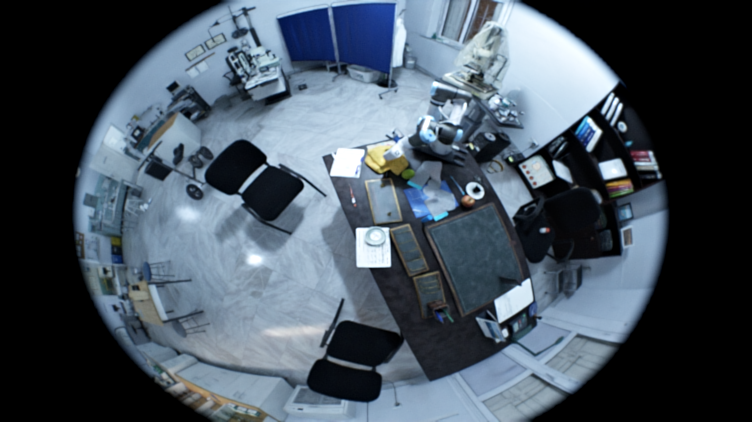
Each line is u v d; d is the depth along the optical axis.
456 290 0.705
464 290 0.704
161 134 1.120
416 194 0.845
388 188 0.836
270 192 1.141
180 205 1.621
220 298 1.323
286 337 1.245
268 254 1.482
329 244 1.515
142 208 1.510
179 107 1.450
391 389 0.954
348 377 0.669
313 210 1.598
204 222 1.559
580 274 0.955
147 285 0.634
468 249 0.758
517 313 0.658
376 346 0.858
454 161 0.881
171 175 1.778
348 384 0.594
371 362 0.815
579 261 1.156
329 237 1.532
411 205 0.830
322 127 1.881
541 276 1.381
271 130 1.897
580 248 0.995
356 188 0.855
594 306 0.565
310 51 1.654
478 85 0.954
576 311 0.766
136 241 1.421
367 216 0.818
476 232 0.780
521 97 1.176
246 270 1.431
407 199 0.840
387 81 2.096
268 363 1.106
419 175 0.872
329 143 1.807
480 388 0.566
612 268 0.571
